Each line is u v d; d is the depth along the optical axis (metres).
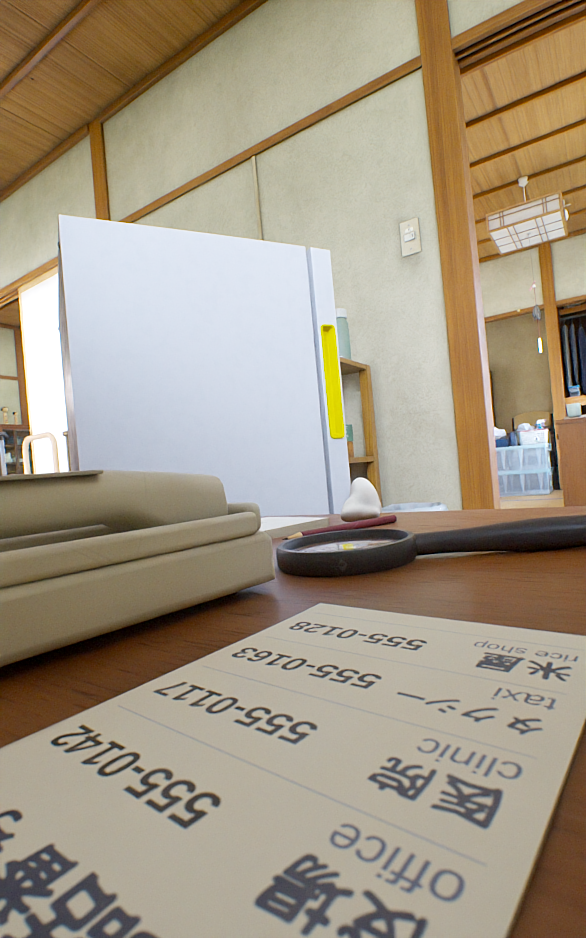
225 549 0.237
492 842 0.076
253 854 0.078
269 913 0.067
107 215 2.795
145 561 0.206
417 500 1.904
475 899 0.066
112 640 0.200
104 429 0.706
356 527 0.471
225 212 2.340
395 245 1.891
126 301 0.725
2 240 3.474
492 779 0.091
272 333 0.829
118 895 0.072
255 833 0.082
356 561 0.276
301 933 0.063
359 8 1.910
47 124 2.818
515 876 0.069
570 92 2.927
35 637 0.171
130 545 0.200
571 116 3.149
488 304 5.404
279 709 0.126
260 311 0.820
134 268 0.731
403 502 1.936
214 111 2.342
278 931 0.064
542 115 3.117
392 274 1.905
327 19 1.989
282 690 0.137
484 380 1.739
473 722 0.111
